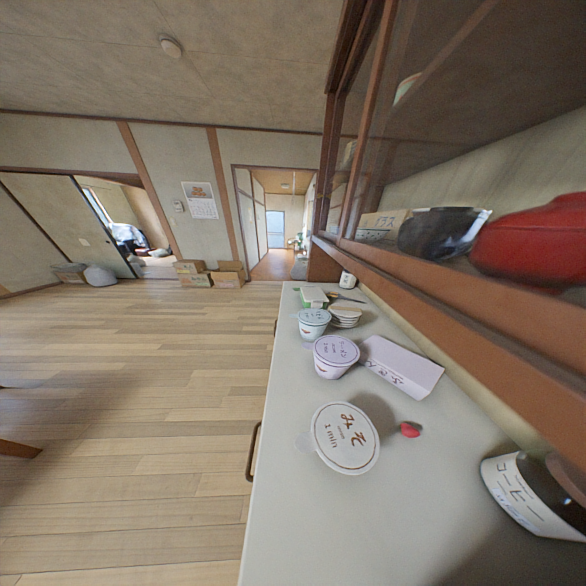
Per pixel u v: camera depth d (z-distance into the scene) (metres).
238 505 0.642
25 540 0.556
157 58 1.043
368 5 0.312
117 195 4.641
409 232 0.251
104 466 0.727
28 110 1.635
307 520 0.200
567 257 0.118
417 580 0.169
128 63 1.085
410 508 0.212
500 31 0.146
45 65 1.127
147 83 1.241
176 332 1.600
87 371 1.163
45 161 1.894
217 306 2.114
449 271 0.116
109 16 0.833
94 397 1.000
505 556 0.183
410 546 0.186
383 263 0.199
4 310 1.833
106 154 1.873
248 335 1.601
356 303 0.766
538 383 0.067
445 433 0.291
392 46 0.227
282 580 0.166
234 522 0.606
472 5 0.323
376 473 0.240
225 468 0.736
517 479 0.197
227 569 0.523
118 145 1.830
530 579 0.171
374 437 0.227
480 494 0.225
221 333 1.613
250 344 1.485
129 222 5.008
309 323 0.441
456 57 0.169
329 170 0.650
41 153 1.851
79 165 1.925
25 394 1.000
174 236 2.462
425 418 0.313
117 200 4.646
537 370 0.068
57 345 1.380
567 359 0.066
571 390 0.060
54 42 0.972
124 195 4.834
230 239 2.504
